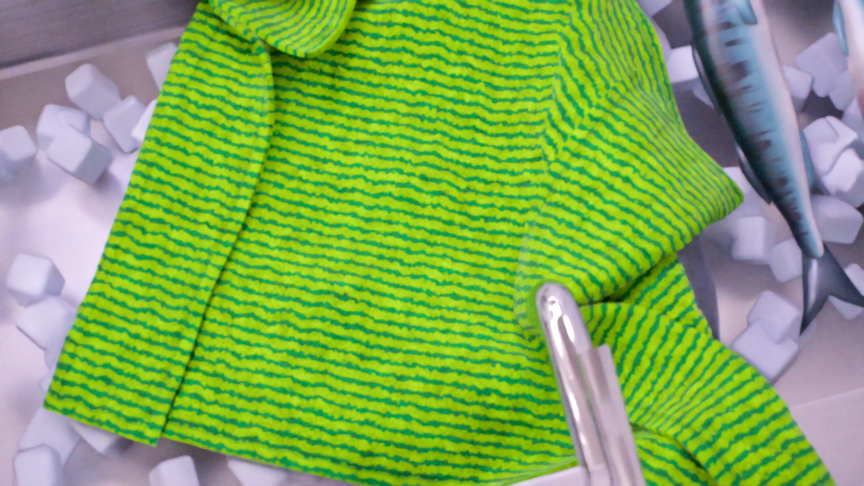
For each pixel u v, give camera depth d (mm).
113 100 850
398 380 770
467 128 824
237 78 832
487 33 837
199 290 787
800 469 670
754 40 809
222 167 815
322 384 772
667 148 775
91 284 795
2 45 865
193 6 884
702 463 669
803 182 798
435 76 827
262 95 818
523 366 759
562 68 791
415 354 774
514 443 761
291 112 826
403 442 760
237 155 815
